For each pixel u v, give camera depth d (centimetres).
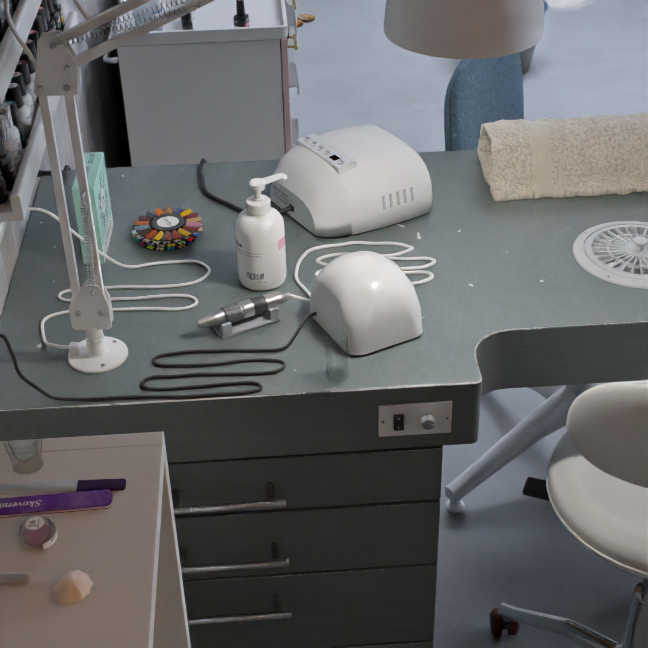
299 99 422.8
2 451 100.7
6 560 90.0
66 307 166.1
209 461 156.1
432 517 164.5
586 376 164.8
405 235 180.8
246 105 262.8
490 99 219.4
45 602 86.4
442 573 230.6
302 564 167.9
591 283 168.4
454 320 161.3
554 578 228.9
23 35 136.6
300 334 159.3
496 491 249.8
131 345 158.0
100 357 154.6
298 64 450.4
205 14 267.4
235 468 156.8
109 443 101.2
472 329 159.4
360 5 504.2
